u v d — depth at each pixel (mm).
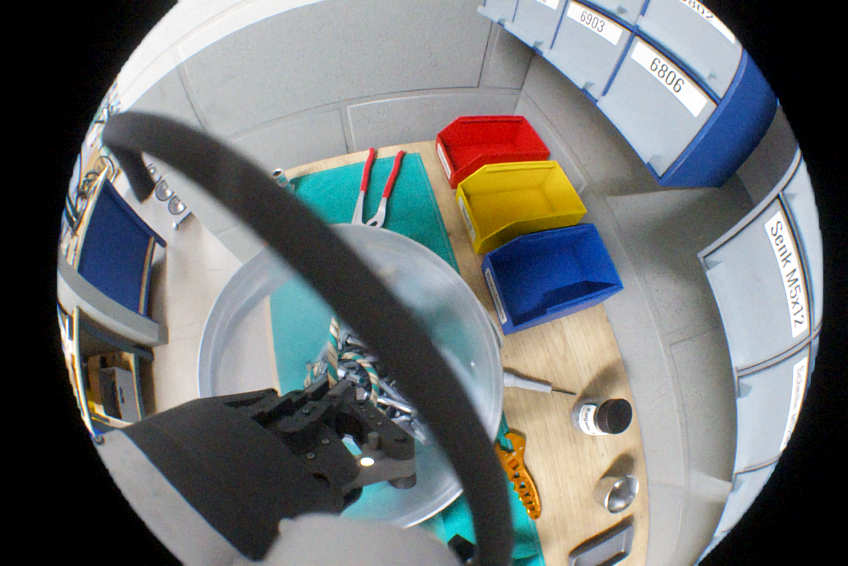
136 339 860
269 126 380
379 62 343
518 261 411
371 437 106
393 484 99
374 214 424
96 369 630
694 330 232
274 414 111
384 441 105
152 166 877
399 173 460
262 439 60
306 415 109
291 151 449
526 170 416
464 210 416
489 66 393
